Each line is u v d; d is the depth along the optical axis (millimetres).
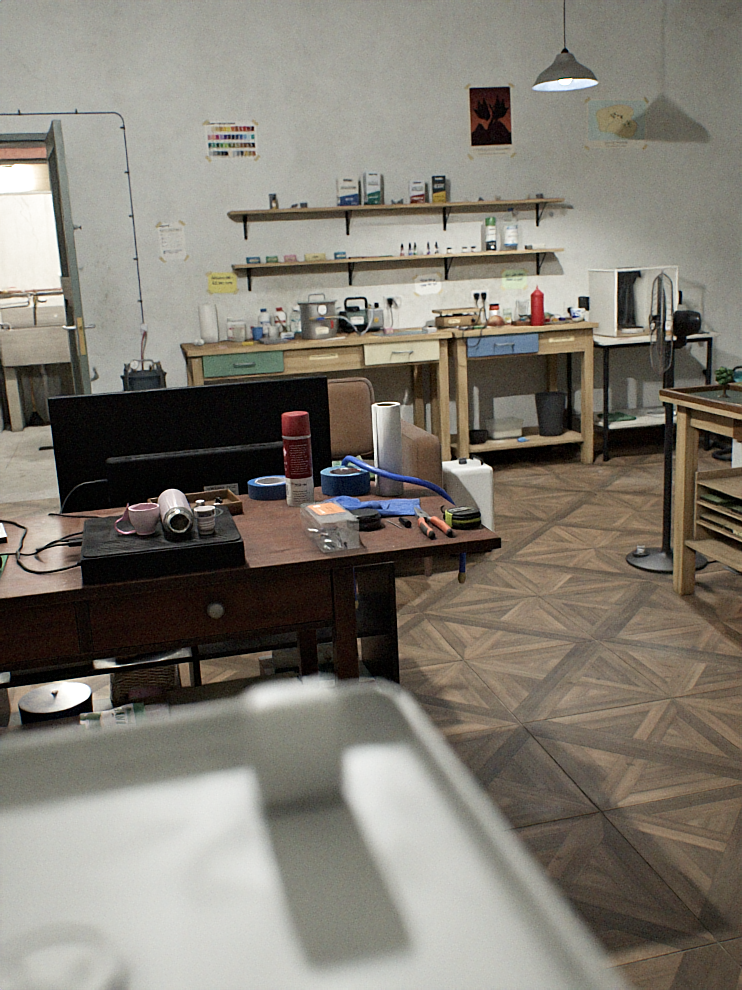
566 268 6355
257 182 5768
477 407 6405
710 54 6290
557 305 6393
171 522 2015
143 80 5500
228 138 5676
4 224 8453
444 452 5793
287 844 210
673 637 3334
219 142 5668
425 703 2938
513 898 186
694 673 3050
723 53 6310
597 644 3308
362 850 206
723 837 2208
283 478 2480
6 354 8176
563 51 4775
